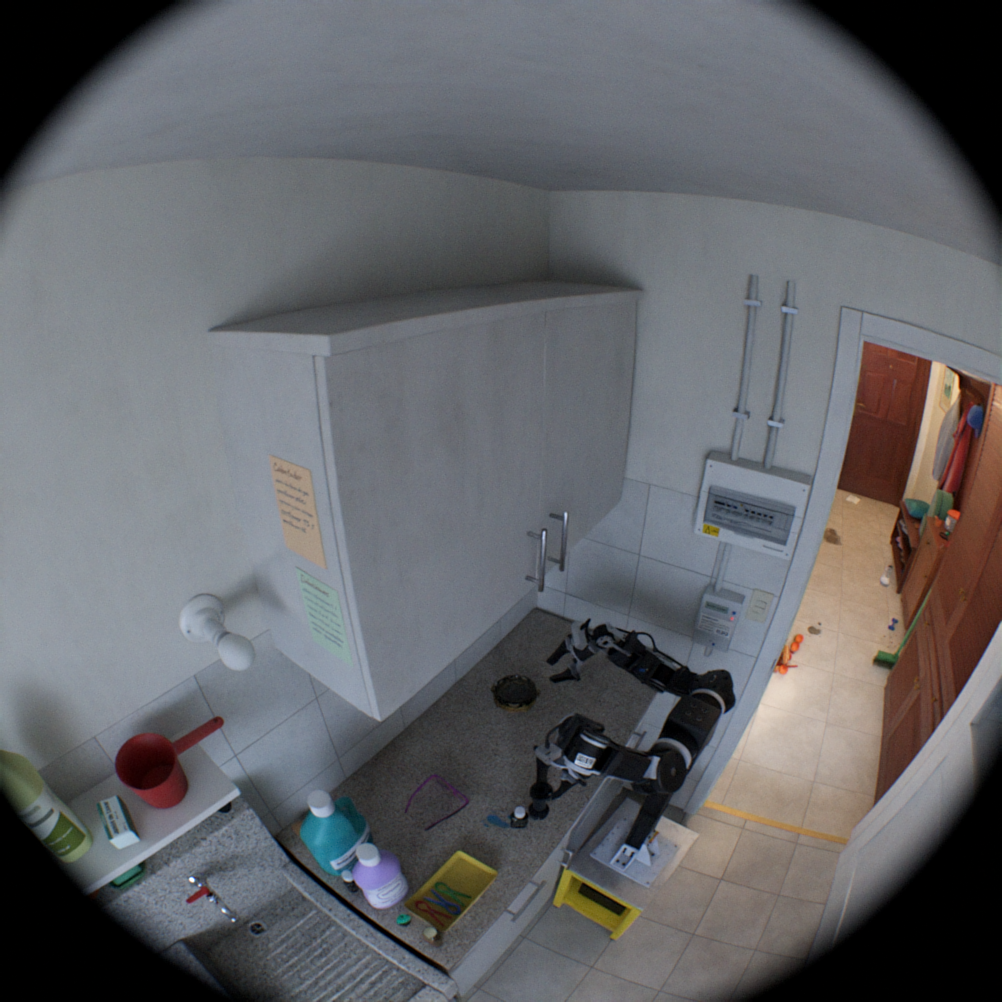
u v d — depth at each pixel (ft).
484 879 3.162
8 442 1.489
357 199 2.804
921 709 5.230
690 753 3.230
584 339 3.558
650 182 3.434
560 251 4.691
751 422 4.231
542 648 5.754
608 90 1.411
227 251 2.231
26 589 1.650
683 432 4.658
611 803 6.573
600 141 2.250
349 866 3.116
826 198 2.548
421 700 4.797
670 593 5.322
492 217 3.917
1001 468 4.525
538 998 3.686
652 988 3.620
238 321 2.424
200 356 2.294
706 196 3.697
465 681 5.284
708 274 3.979
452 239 3.613
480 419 2.752
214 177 1.999
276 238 2.448
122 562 2.135
